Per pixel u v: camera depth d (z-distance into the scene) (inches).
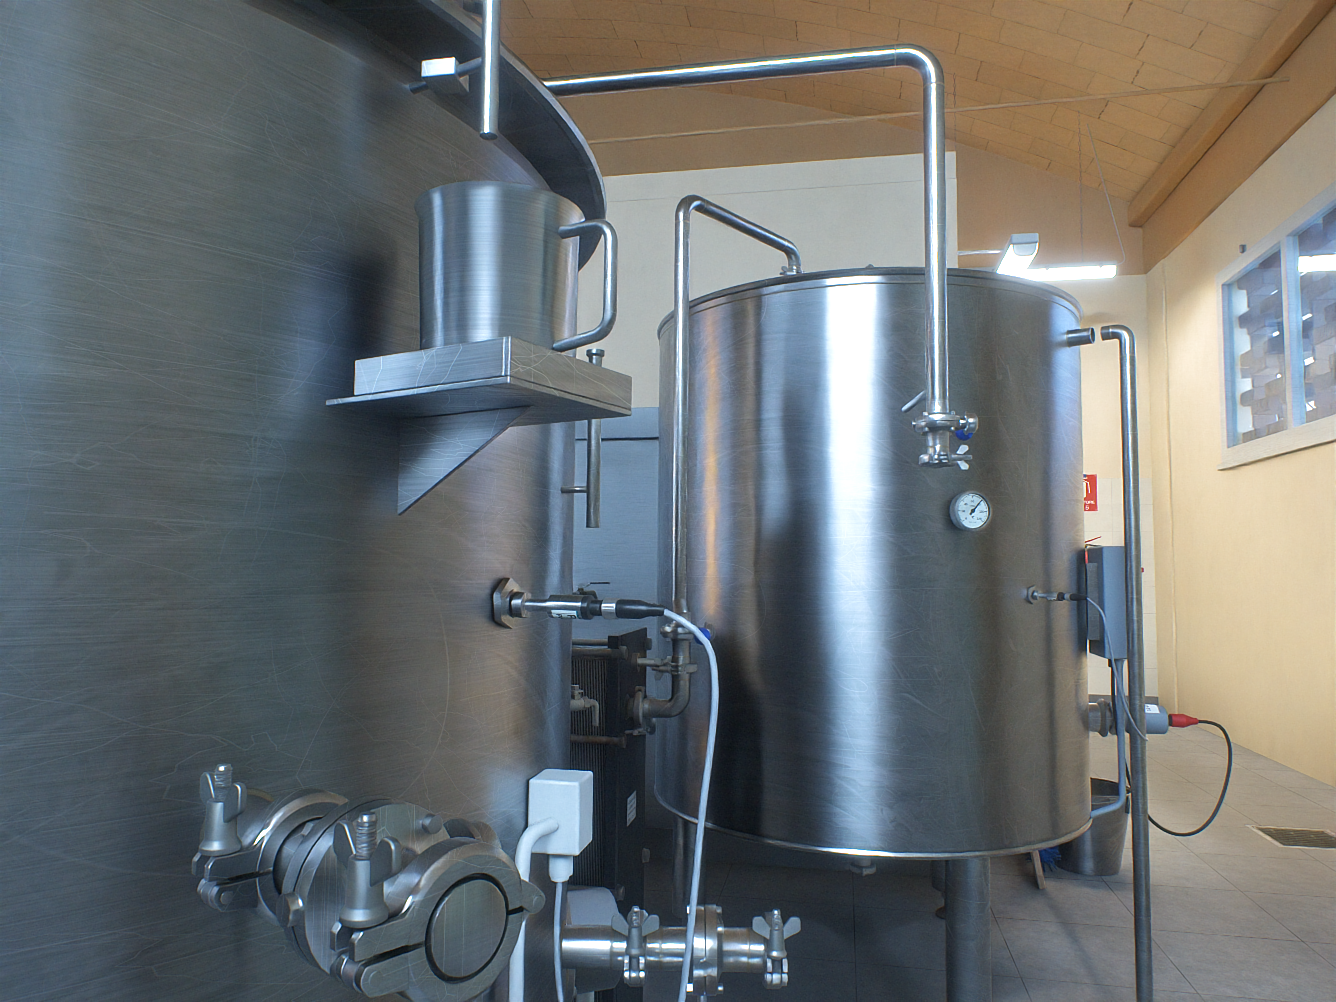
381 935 13.69
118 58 19.16
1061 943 97.06
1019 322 77.26
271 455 21.07
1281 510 189.72
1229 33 191.75
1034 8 211.18
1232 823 144.34
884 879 116.58
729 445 80.27
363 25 25.07
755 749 76.54
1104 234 274.45
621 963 33.38
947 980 74.82
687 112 302.23
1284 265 187.02
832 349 75.88
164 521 19.34
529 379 19.77
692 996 84.21
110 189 18.94
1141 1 194.76
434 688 24.90
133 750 18.75
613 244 20.87
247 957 20.20
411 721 24.09
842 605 74.13
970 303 75.66
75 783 18.05
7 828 17.32
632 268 131.35
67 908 17.86
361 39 23.74
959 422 63.45
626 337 130.76
